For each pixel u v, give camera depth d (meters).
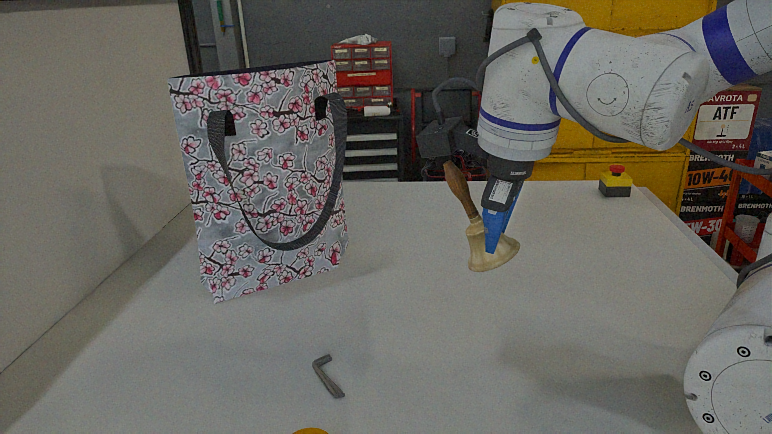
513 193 0.668
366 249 1.228
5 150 0.871
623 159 2.819
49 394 0.807
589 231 1.271
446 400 0.768
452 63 3.148
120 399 0.793
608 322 0.928
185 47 1.516
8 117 0.877
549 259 1.150
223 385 0.815
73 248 1.040
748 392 0.468
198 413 0.761
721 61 0.562
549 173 2.909
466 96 3.098
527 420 0.726
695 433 0.691
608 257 1.148
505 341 0.890
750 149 2.854
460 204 1.460
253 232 0.985
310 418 0.745
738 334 0.462
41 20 0.951
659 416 0.722
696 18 2.547
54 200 0.987
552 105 0.580
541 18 0.559
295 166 1.008
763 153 2.135
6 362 0.871
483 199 0.664
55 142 0.989
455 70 3.163
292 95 0.963
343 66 2.904
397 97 2.996
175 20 1.456
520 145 0.631
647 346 0.862
